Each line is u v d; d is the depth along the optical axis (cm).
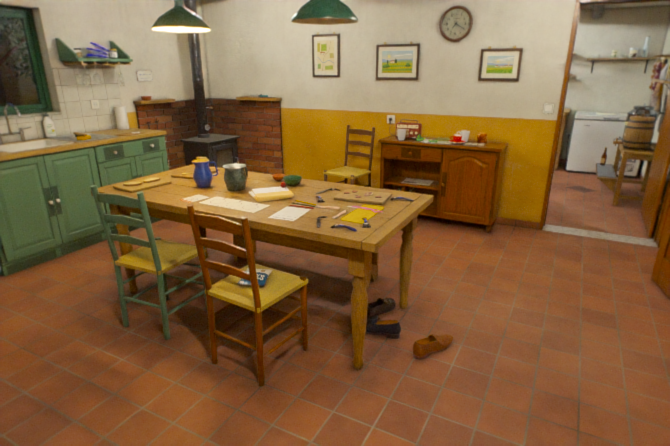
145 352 247.4
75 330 268.4
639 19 628.1
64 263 360.5
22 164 335.9
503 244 396.6
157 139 441.1
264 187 290.0
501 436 190.5
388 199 262.9
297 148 537.5
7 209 331.7
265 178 313.4
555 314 284.2
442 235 418.2
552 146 404.9
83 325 273.6
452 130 443.7
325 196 269.4
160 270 245.8
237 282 229.6
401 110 462.4
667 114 427.0
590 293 310.4
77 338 260.4
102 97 447.9
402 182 455.1
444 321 276.7
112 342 256.5
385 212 239.3
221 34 540.6
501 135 423.3
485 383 222.4
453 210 428.5
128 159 415.7
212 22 541.6
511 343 254.5
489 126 426.0
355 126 492.5
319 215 234.8
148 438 190.0
